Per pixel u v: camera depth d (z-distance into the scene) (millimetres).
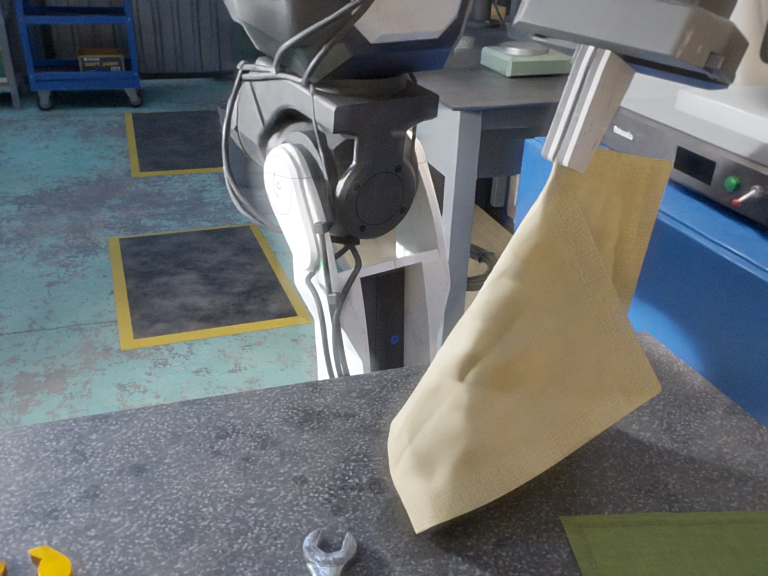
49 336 2386
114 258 2893
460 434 430
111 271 2805
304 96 789
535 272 414
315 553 418
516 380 423
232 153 3584
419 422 444
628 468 501
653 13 363
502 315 420
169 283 2712
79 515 448
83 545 428
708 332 1012
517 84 1647
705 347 1020
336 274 811
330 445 511
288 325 2490
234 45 5155
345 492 471
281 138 875
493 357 423
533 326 418
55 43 5135
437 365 446
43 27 5035
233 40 5172
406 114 797
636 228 455
